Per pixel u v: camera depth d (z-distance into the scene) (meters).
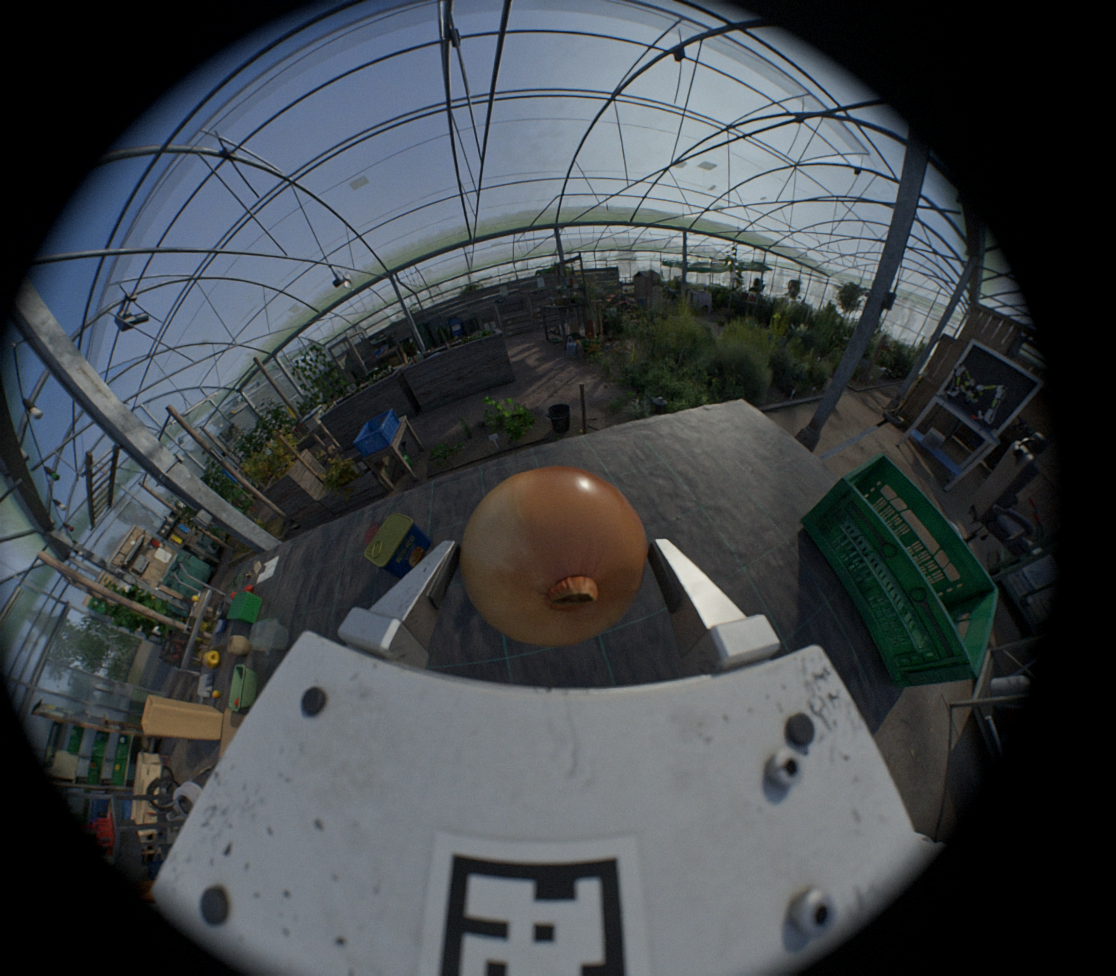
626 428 0.601
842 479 0.180
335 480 1.729
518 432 1.903
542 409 2.276
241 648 0.363
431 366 2.567
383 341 5.409
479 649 0.341
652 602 0.322
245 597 0.458
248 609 0.455
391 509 0.622
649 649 0.278
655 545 0.087
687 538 0.369
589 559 0.073
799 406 1.479
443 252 3.126
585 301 2.847
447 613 0.393
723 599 0.053
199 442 1.086
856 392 1.349
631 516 0.084
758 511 0.347
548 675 0.294
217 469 1.437
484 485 0.585
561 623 0.077
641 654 0.278
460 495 0.583
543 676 0.294
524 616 0.078
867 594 0.133
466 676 0.314
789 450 0.405
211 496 0.534
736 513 0.363
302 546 0.640
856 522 0.162
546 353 3.610
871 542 0.133
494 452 1.947
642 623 0.306
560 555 0.073
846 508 0.181
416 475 2.071
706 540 0.354
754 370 1.559
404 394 2.764
